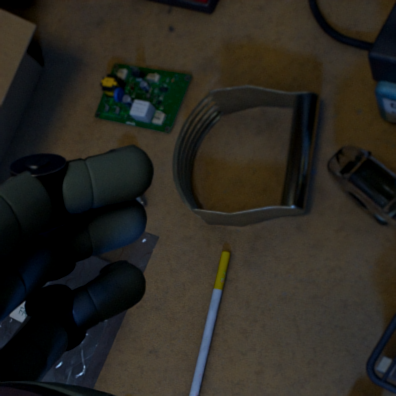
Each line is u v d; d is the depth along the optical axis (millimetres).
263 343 551
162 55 635
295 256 543
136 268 170
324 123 541
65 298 164
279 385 540
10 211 130
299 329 535
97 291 166
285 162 528
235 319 567
